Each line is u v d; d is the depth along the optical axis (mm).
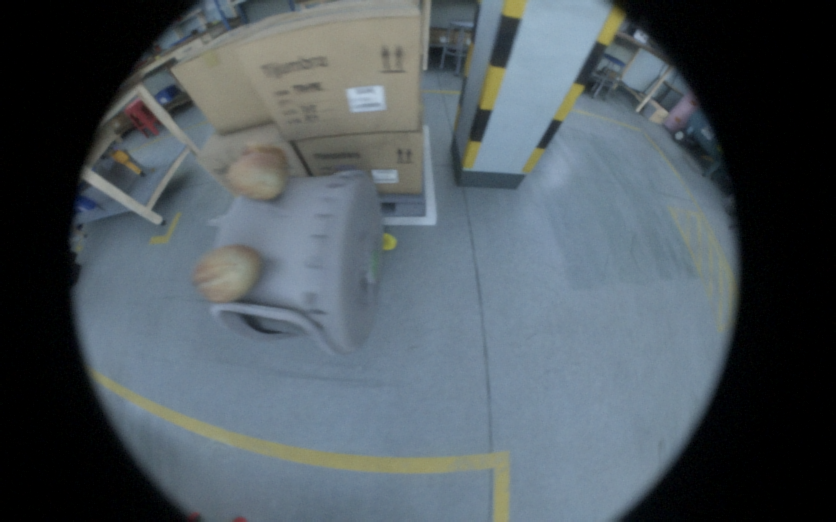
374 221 595
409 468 566
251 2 1237
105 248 964
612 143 1299
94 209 911
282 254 331
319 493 522
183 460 515
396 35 332
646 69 1522
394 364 712
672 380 601
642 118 1624
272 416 628
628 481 457
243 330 420
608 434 557
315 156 653
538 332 743
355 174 432
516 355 712
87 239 1023
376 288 717
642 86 1750
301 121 516
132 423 539
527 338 735
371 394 670
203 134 1439
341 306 357
